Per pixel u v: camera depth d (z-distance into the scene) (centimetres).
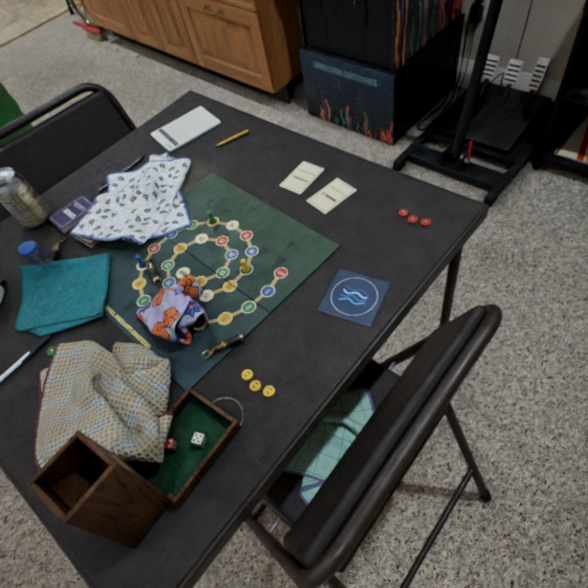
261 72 228.2
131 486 57.0
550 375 141.4
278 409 71.8
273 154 108.2
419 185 94.9
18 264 99.7
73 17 346.9
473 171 189.6
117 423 68.6
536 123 199.4
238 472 67.3
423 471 131.2
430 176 198.0
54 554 134.5
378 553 121.8
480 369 145.6
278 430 69.9
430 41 197.4
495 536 120.2
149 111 261.3
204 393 75.4
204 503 65.7
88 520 53.1
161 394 74.2
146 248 96.3
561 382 139.8
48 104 120.8
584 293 155.4
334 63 203.4
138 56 298.5
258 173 105.1
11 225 107.4
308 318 80.5
